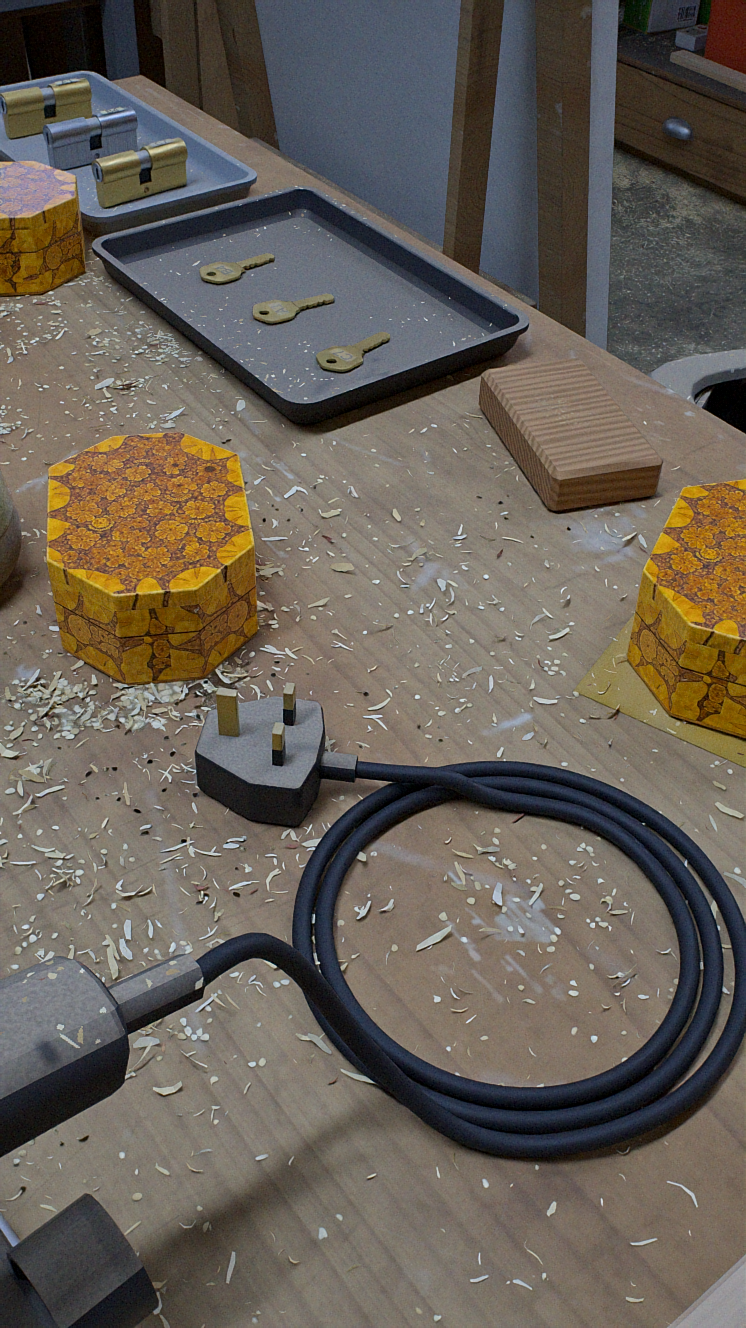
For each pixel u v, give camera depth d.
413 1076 0.421
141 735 0.536
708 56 3.147
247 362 0.722
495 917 0.474
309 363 0.760
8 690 0.552
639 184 3.191
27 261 0.802
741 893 0.485
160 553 0.543
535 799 0.507
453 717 0.550
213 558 0.542
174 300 0.813
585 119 1.473
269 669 0.569
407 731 0.543
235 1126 0.411
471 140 1.447
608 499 0.664
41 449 0.690
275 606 0.600
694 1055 0.429
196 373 0.754
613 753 0.537
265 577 0.616
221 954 0.335
